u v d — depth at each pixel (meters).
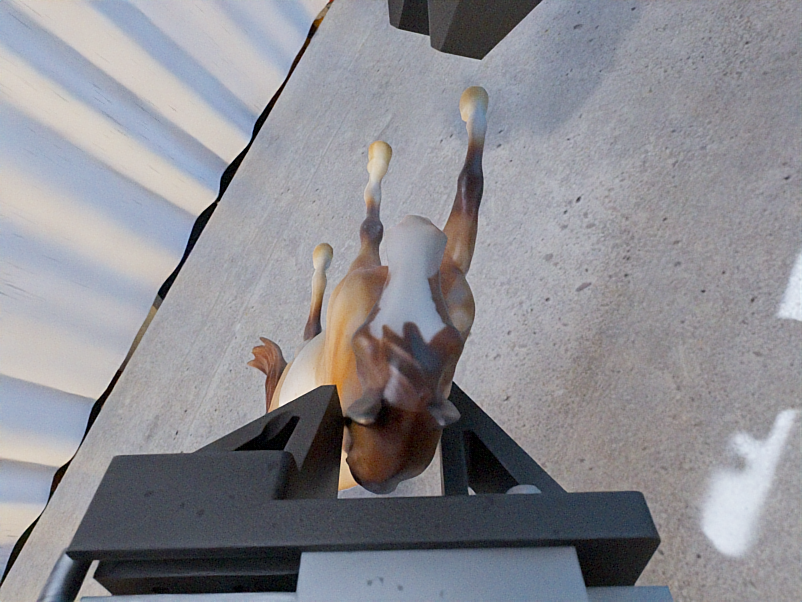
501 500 0.076
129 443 0.545
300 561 0.076
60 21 0.507
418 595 0.069
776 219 0.274
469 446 0.120
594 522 0.072
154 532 0.075
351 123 0.547
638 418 0.274
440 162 0.443
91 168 0.562
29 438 0.564
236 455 0.085
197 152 0.644
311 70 0.649
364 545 0.073
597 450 0.279
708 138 0.314
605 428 0.281
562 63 0.408
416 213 0.435
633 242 0.315
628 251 0.314
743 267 0.274
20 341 0.545
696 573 0.234
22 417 0.559
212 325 0.544
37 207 0.529
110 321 0.607
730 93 0.318
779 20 0.318
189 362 0.541
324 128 0.575
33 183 0.518
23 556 0.575
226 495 0.079
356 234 0.469
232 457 0.084
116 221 0.581
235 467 0.083
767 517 0.228
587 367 0.300
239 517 0.076
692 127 0.323
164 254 0.629
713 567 0.232
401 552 0.073
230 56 0.630
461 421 0.118
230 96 0.647
